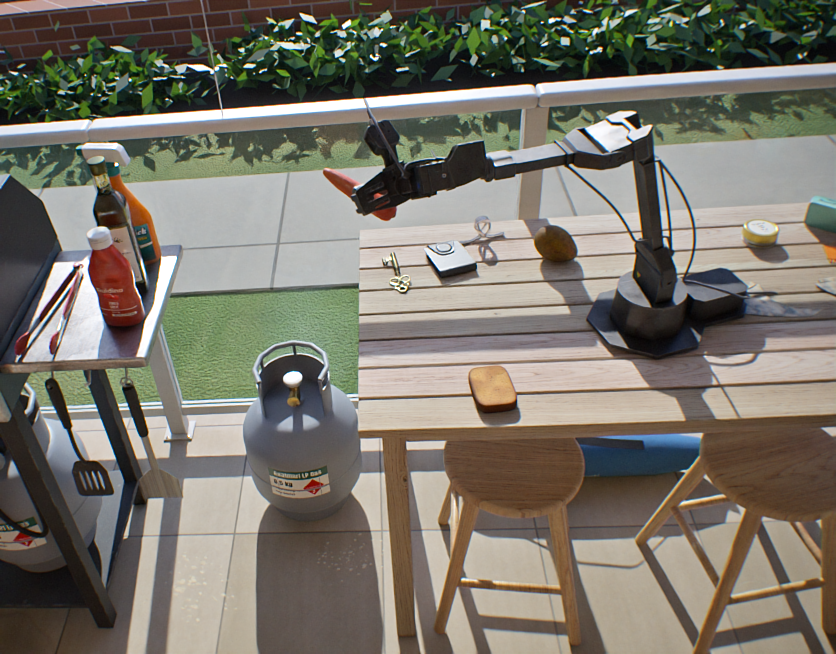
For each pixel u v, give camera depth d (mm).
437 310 1659
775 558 1928
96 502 2003
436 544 2070
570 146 1287
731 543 1976
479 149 1266
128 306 1491
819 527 1980
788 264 1651
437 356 1545
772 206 1823
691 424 1357
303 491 2031
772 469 1603
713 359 1460
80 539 1808
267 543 2128
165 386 2348
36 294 1643
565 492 1614
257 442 2022
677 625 1826
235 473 2330
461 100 1752
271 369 2076
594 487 2157
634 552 1989
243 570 2071
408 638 1877
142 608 2016
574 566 1977
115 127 1838
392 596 1967
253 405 2112
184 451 2421
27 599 1950
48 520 1722
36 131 1862
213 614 1981
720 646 1774
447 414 1422
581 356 1503
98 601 1908
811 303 1549
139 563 2123
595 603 1894
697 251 1720
